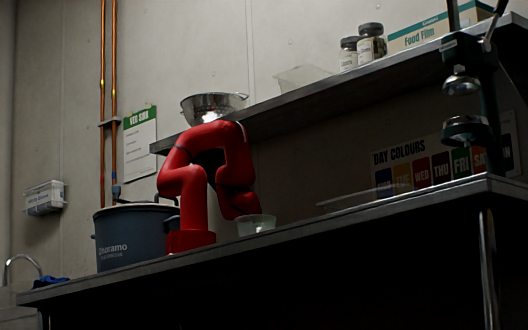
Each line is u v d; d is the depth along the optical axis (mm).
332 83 3262
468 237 2718
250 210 3336
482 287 2282
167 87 4331
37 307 3483
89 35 4803
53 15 5058
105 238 3523
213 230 3999
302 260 3000
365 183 3508
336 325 3499
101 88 4599
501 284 3071
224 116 3591
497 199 2455
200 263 2878
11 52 5258
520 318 3005
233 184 3357
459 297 3171
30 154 5002
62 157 4800
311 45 3785
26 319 3696
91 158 4635
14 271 4950
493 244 2295
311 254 2978
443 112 3324
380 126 3500
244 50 4034
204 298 3468
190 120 3898
